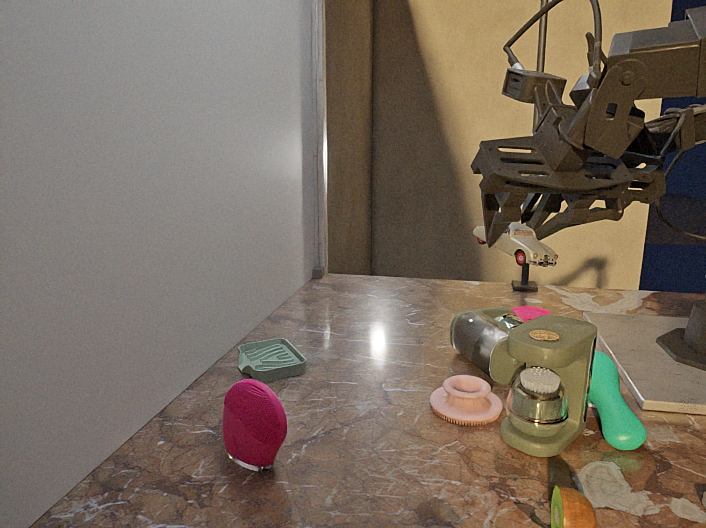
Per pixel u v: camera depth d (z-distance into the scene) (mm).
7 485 458
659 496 530
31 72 464
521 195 455
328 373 824
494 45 2829
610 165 478
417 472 575
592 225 2950
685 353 836
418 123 2997
